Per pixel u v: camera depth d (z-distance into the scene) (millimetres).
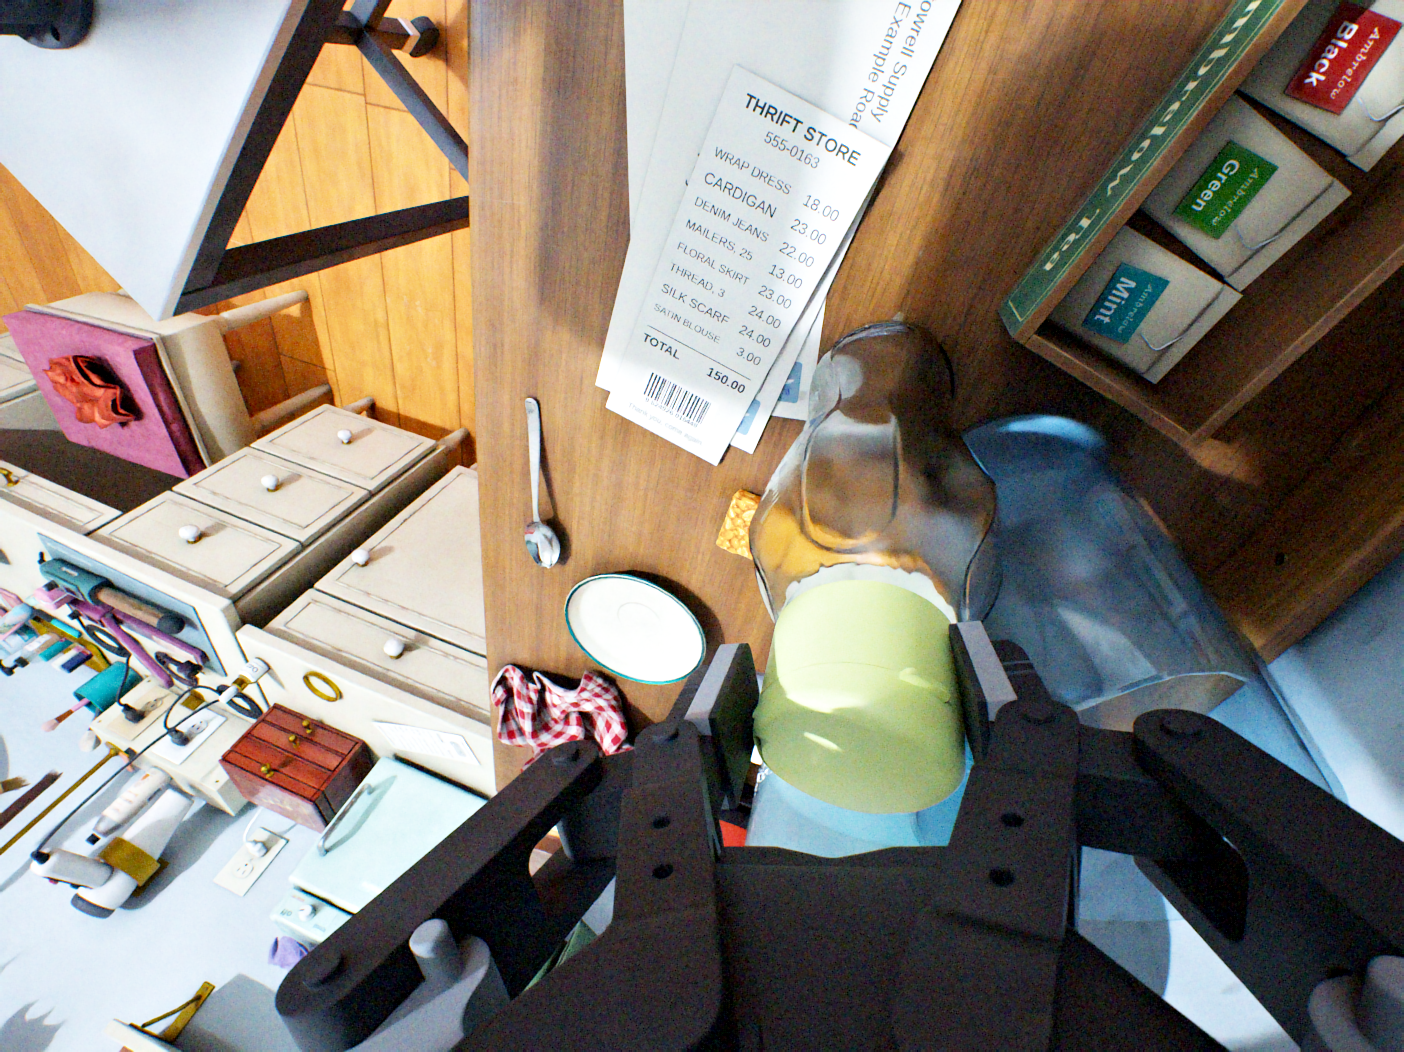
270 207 1313
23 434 1279
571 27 256
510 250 327
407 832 917
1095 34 208
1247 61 167
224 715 1155
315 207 1283
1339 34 178
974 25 218
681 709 128
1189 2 195
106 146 422
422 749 975
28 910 934
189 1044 858
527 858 92
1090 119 224
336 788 983
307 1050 65
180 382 1168
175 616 938
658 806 83
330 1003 65
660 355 336
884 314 292
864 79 237
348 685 920
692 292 309
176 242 458
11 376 1280
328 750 1004
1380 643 243
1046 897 55
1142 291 241
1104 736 90
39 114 421
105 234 474
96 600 952
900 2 219
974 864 61
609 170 288
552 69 268
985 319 280
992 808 68
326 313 1446
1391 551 228
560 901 100
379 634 1013
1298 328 208
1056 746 83
